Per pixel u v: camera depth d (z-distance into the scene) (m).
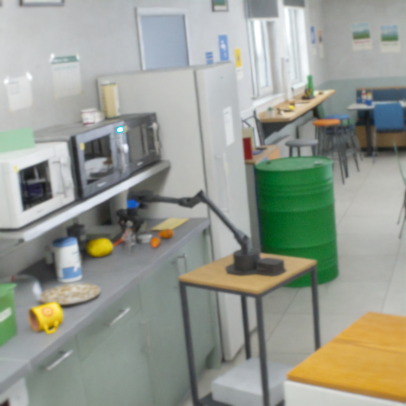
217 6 6.442
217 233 4.257
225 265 3.672
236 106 4.613
